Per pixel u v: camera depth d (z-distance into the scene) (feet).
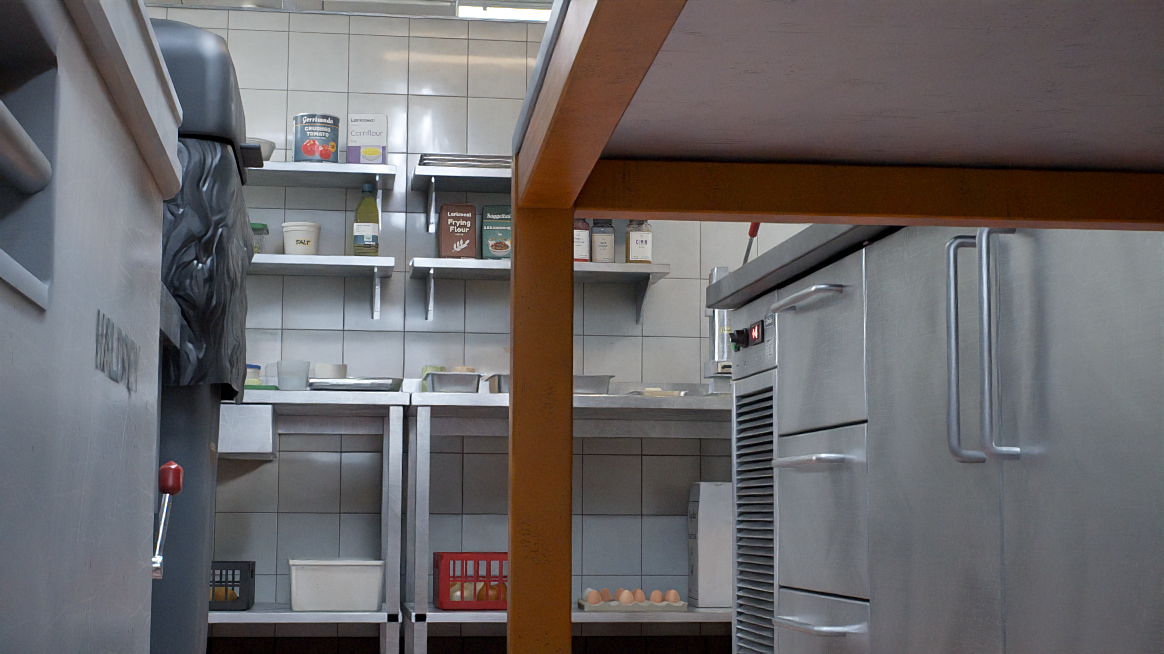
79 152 2.086
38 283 1.782
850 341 8.258
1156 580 5.170
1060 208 3.655
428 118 20.266
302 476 19.673
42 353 1.847
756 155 3.571
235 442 17.392
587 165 3.104
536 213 3.539
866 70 2.887
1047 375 5.985
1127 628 5.350
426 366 19.478
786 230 20.714
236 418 17.417
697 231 20.567
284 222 19.933
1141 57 2.795
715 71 2.899
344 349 19.875
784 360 9.449
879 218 3.636
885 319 7.744
